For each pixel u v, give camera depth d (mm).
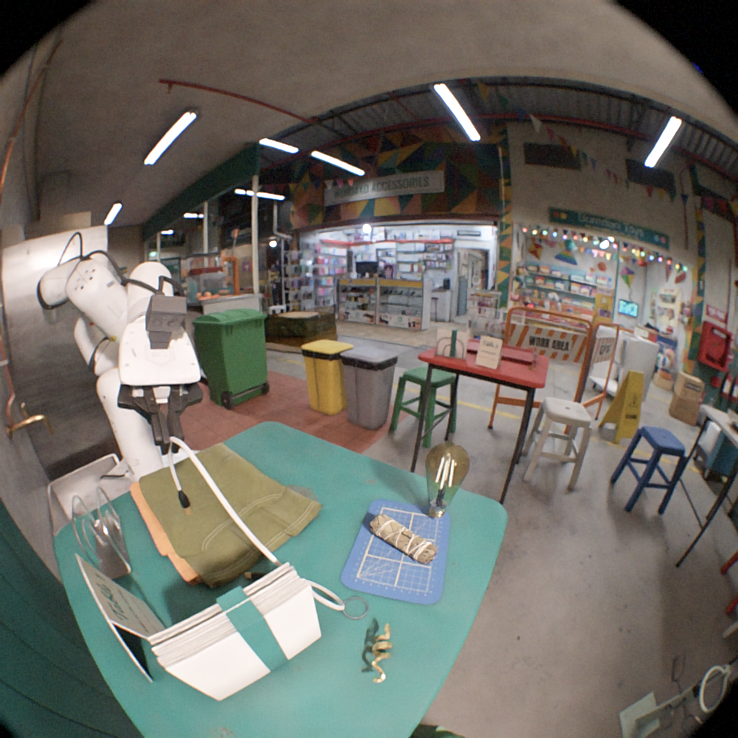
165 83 839
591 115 1954
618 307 5337
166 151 1890
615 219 2825
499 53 714
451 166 4129
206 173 2863
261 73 1103
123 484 611
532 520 1259
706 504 932
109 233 4101
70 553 283
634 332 4588
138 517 396
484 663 651
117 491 583
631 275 4830
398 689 197
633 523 1065
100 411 1233
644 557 839
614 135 2041
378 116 3897
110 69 448
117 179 2176
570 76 646
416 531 410
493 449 1895
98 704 192
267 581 213
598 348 1755
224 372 2293
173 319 277
